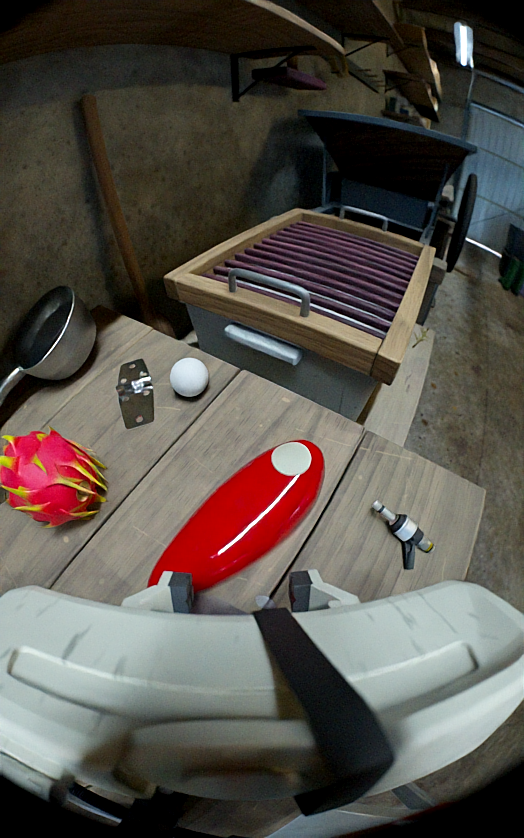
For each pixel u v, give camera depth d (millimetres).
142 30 151
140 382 337
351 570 214
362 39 474
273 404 325
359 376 377
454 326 1725
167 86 313
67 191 318
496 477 1039
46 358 288
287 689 54
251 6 121
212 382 347
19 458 191
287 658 59
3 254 284
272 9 132
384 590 200
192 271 449
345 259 504
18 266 316
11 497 189
